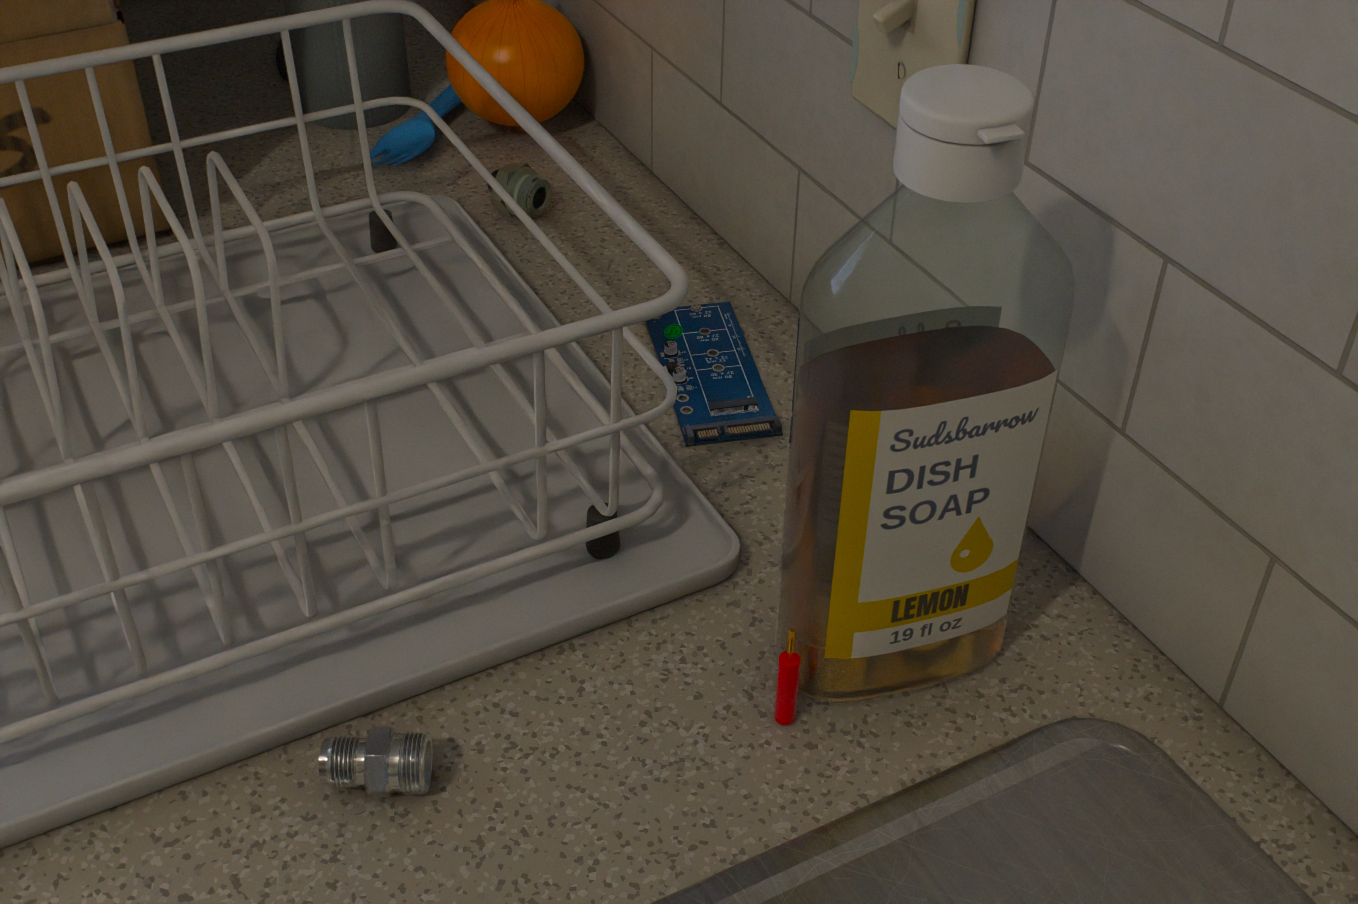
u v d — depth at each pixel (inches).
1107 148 20.64
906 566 20.30
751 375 28.09
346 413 26.72
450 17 40.79
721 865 19.78
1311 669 20.07
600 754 21.19
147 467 25.48
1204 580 21.46
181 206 32.77
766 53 28.07
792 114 27.87
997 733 21.59
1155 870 19.71
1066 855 19.87
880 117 25.00
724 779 20.88
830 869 19.64
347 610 21.58
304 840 19.99
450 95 36.23
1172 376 20.81
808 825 20.30
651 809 20.46
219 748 20.60
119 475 25.31
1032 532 24.95
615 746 21.30
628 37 33.18
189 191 28.74
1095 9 20.06
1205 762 21.24
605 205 22.87
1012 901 19.31
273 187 33.47
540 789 20.70
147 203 26.41
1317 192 17.68
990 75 17.39
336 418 26.60
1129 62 19.79
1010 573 21.35
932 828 20.17
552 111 34.62
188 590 23.21
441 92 37.26
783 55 27.54
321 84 35.02
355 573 23.56
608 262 31.26
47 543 23.98
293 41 34.86
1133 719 21.84
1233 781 20.98
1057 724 21.55
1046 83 21.36
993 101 16.87
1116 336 21.61
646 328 29.41
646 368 28.37
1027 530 24.99
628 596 22.97
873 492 19.31
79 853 19.77
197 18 40.49
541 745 21.30
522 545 24.11
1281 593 20.16
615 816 20.36
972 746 21.40
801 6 26.51
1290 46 17.42
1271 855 20.03
